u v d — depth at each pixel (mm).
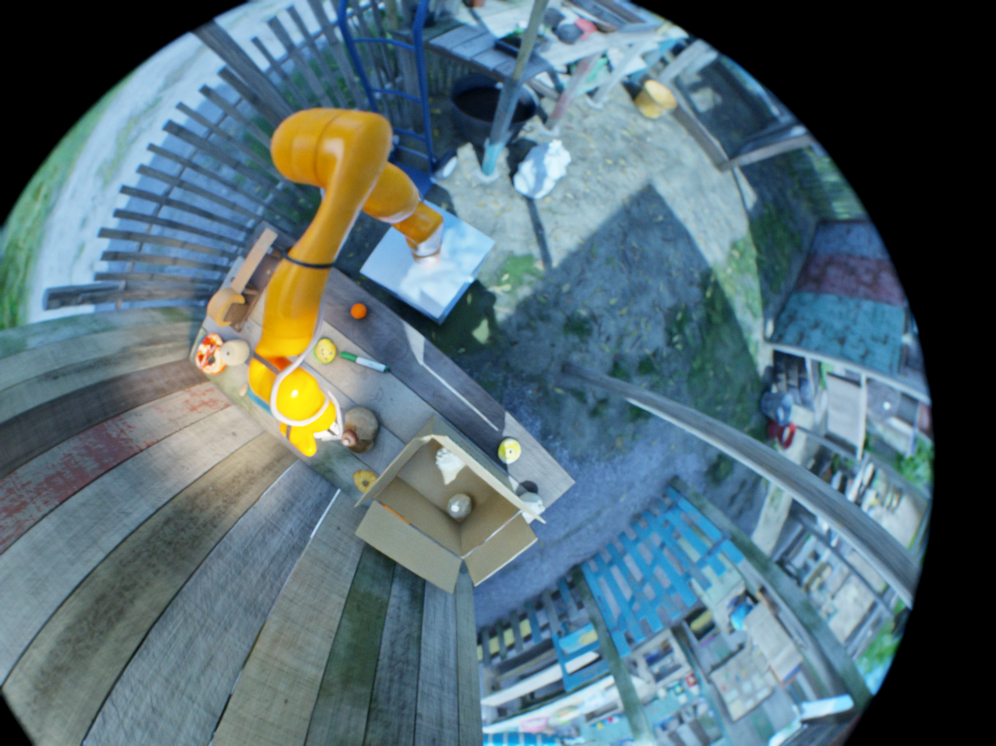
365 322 742
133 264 509
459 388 816
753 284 1130
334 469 928
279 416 368
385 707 485
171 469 508
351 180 176
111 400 428
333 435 599
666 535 1625
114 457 382
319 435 583
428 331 1516
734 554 1085
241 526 583
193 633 333
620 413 1668
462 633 847
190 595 378
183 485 514
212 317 606
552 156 807
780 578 732
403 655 639
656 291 1319
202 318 990
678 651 2433
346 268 1362
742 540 1078
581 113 802
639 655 2876
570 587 2109
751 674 1475
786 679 613
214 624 378
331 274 682
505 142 953
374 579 782
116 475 369
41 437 211
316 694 417
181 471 530
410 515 813
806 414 1498
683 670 2187
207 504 542
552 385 1619
